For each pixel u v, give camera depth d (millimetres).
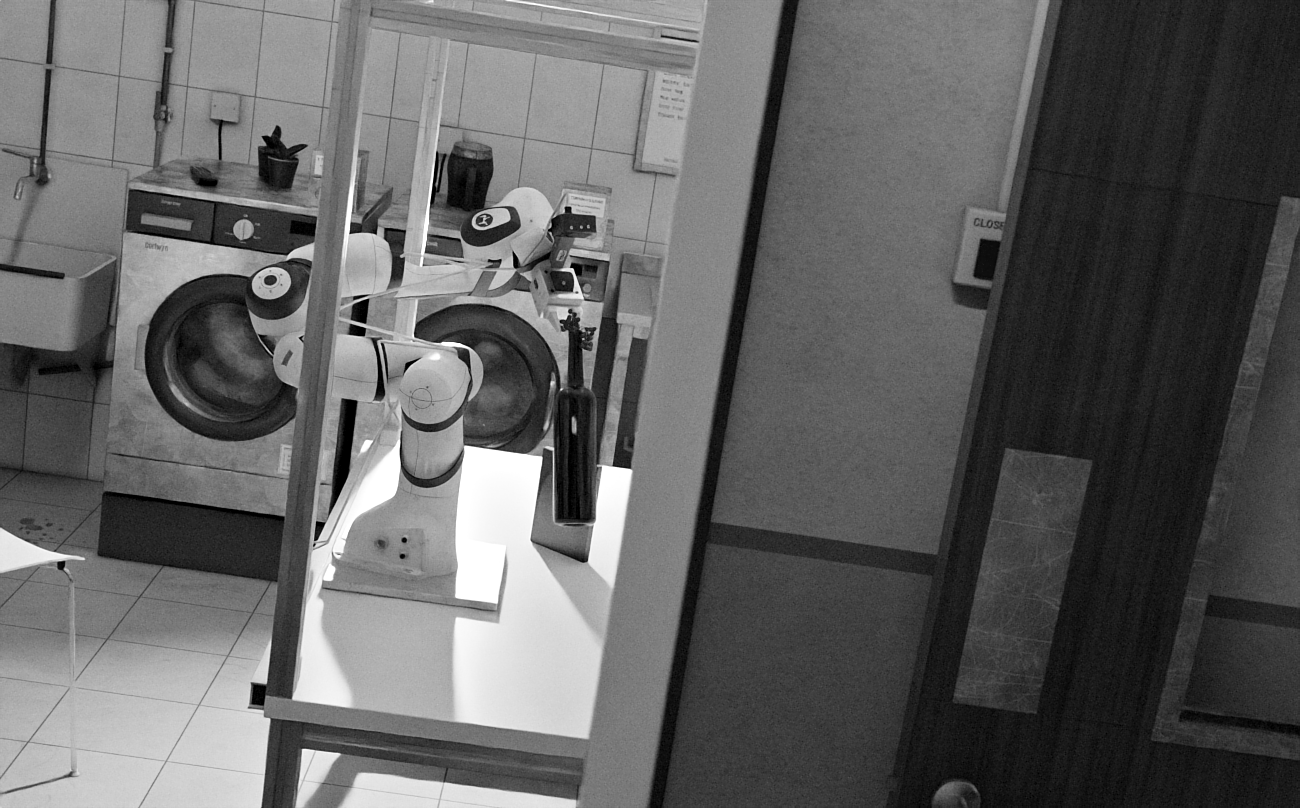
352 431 5275
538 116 5395
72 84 5373
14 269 5096
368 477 3737
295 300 3174
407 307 3945
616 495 3876
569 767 2729
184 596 4893
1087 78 1756
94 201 5447
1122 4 1739
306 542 2611
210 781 3926
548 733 2693
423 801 3985
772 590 2029
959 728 1924
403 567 3192
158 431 4962
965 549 1874
